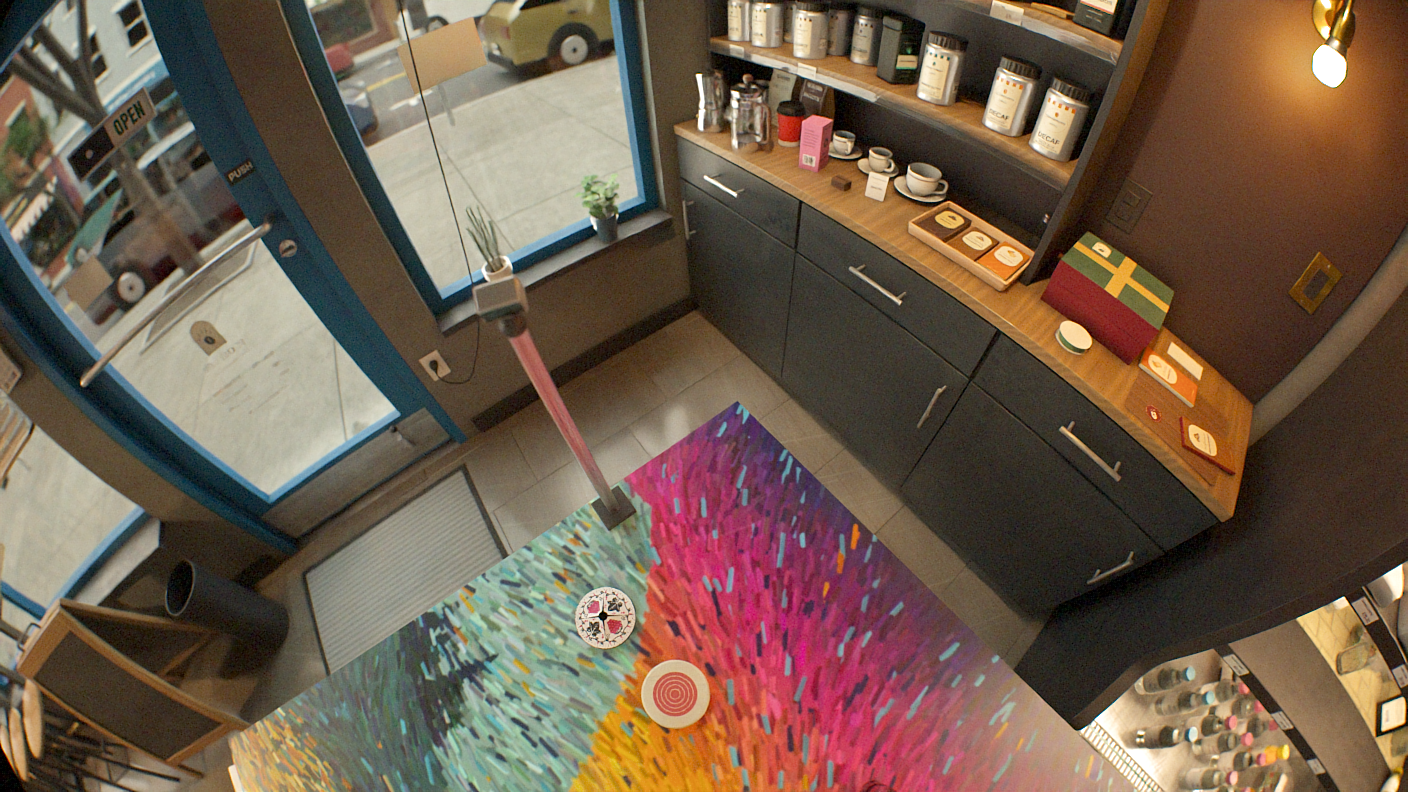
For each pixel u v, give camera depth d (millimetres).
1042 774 476
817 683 600
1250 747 552
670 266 1873
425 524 1492
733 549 732
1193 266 704
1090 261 783
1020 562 1116
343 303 1088
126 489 715
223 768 783
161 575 905
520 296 381
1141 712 710
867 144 1294
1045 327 817
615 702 585
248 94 590
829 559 717
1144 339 699
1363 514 261
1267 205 506
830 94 1203
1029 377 845
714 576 705
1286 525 438
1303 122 366
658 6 1109
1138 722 698
